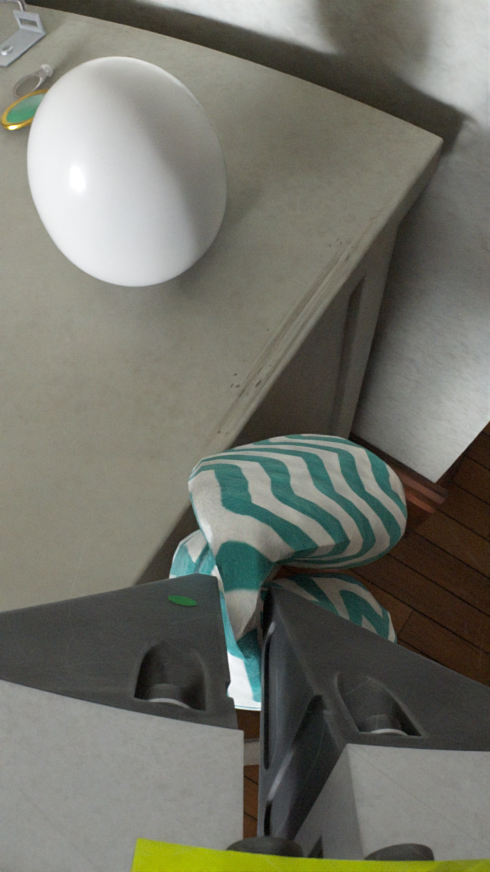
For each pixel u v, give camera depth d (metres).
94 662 0.067
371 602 0.184
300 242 0.260
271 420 0.378
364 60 0.293
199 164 0.195
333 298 0.252
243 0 0.295
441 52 0.259
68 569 0.225
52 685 0.058
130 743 0.051
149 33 0.314
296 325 0.248
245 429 0.241
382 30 0.267
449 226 0.377
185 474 0.233
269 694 0.101
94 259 0.213
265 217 0.265
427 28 0.250
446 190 0.349
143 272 0.222
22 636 0.068
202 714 0.060
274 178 0.272
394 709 0.072
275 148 0.277
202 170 0.197
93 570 0.225
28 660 0.062
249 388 0.241
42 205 0.198
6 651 0.063
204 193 0.204
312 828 0.058
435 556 1.052
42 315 0.259
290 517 0.130
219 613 0.097
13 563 0.227
